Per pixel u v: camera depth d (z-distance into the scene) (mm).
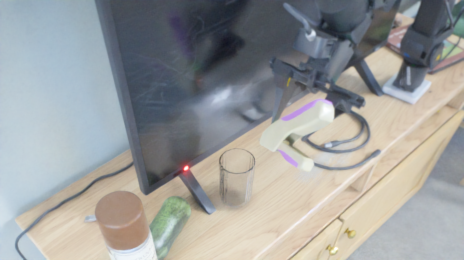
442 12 777
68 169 843
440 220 1458
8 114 682
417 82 926
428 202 1505
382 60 1043
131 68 547
